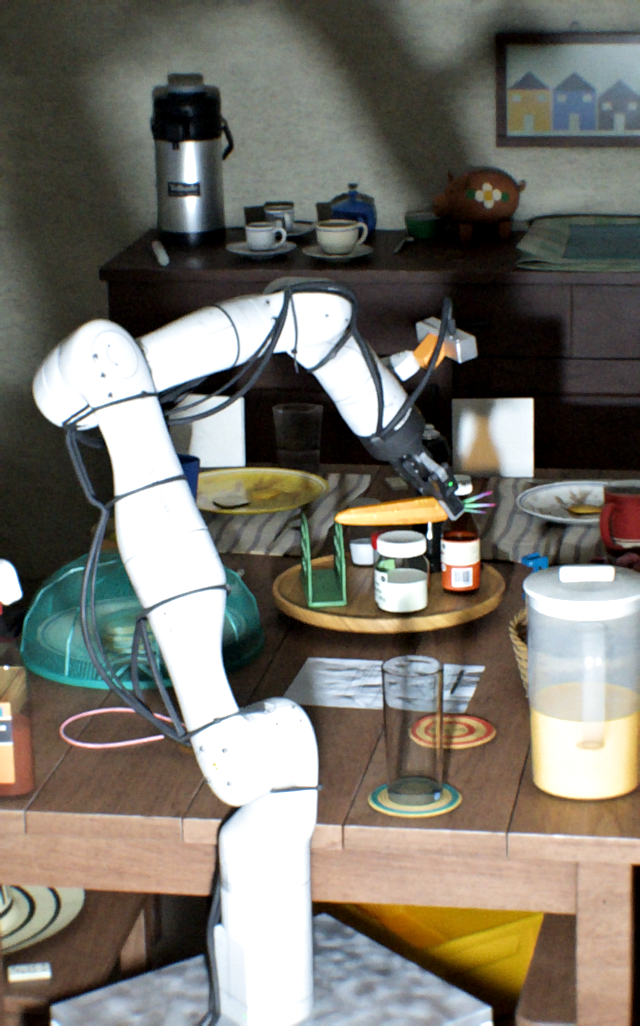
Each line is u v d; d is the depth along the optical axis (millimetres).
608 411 4961
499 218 5205
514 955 3802
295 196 5393
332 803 2700
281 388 5059
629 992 2690
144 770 2802
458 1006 2642
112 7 5346
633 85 5199
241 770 2514
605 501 3486
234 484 3874
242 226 5430
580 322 4918
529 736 2870
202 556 2561
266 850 2555
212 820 2667
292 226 5294
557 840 2606
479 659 3120
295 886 2578
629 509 3460
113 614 3268
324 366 2860
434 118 5296
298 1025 2611
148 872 2759
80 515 5678
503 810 2670
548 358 4954
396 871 2709
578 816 2650
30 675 3106
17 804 2719
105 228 5483
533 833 2611
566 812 2661
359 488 3856
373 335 4995
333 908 3903
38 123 5444
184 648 2543
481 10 5218
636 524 3465
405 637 3205
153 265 5052
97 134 5428
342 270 4957
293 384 5051
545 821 2640
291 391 5064
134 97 5392
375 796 2702
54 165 5463
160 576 2550
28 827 2705
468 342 2911
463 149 5304
